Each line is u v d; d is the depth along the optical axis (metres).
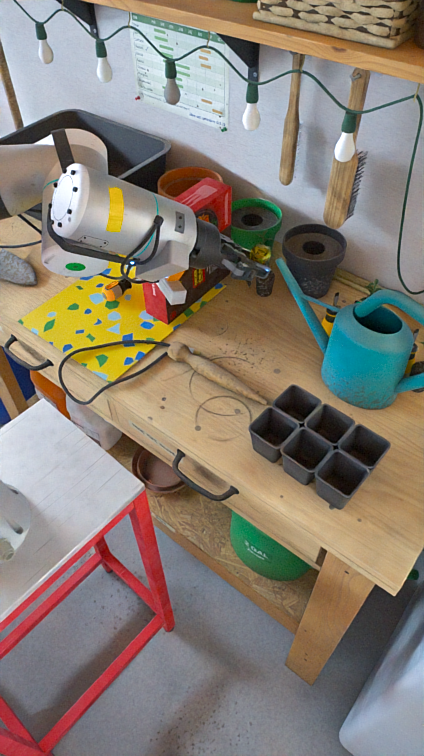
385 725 1.020
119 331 1.086
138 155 1.342
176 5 0.819
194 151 1.284
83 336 1.078
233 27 0.764
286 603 1.352
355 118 0.746
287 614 1.335
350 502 0.834
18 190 0.802
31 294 1.172
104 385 0.998
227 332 1.084
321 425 0.915
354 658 1.501
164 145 1.265
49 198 0.789
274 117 1.088
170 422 0.940
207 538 1.469
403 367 0.884
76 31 1.286
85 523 0.880
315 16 0.709
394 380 0.897
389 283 1.159
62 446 0.980
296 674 1.474
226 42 0.951
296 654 1.358
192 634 1.550
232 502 1.014
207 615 1.584
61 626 1.569
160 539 1.741
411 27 0.695
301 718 1.408
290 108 1.005
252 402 0.966
